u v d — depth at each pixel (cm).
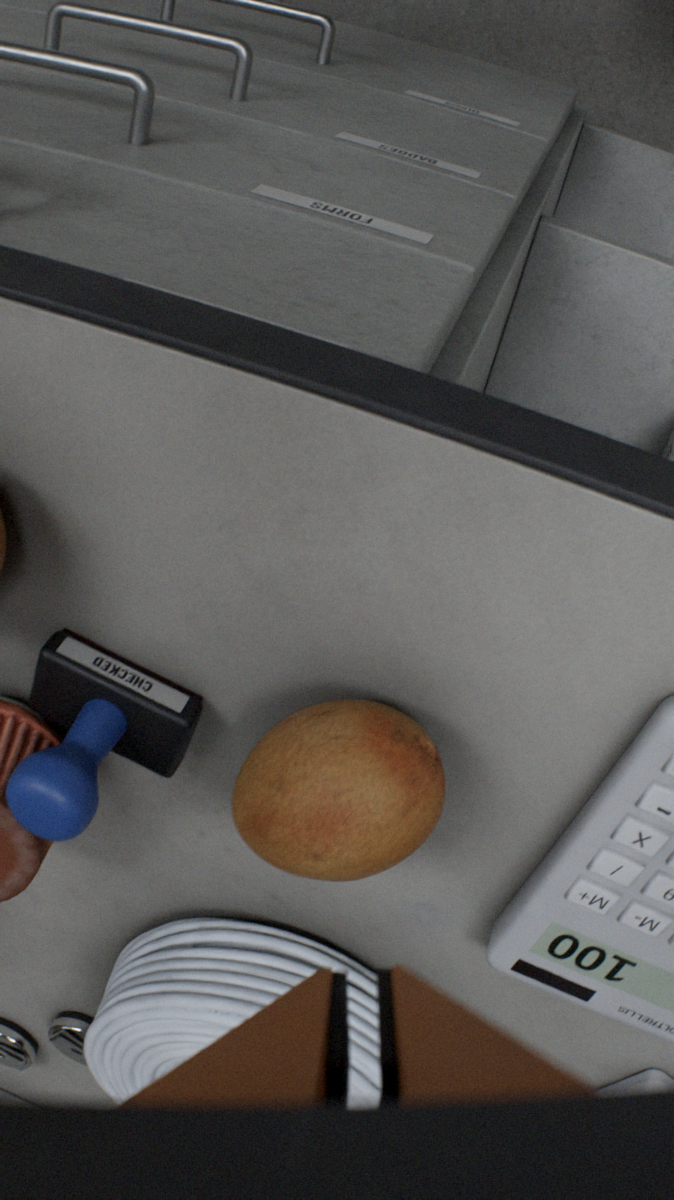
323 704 34.8
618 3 94.0
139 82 47.0
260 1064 10.1
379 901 42.8
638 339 65.6
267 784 33.6
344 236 44.2
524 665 33.8
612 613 31.7
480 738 36.1
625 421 69.2
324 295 38.7
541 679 33.9
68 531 36.1
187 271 38.0
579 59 98.5
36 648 40.0
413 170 54.8
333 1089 11.1
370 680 36.0
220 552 34.7
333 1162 5.1
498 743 36.0
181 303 32.4
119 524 35.2
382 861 33.1
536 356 68.4
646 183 93.5
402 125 62.6
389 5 100.5
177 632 37.3
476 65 87.3
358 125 60.3
